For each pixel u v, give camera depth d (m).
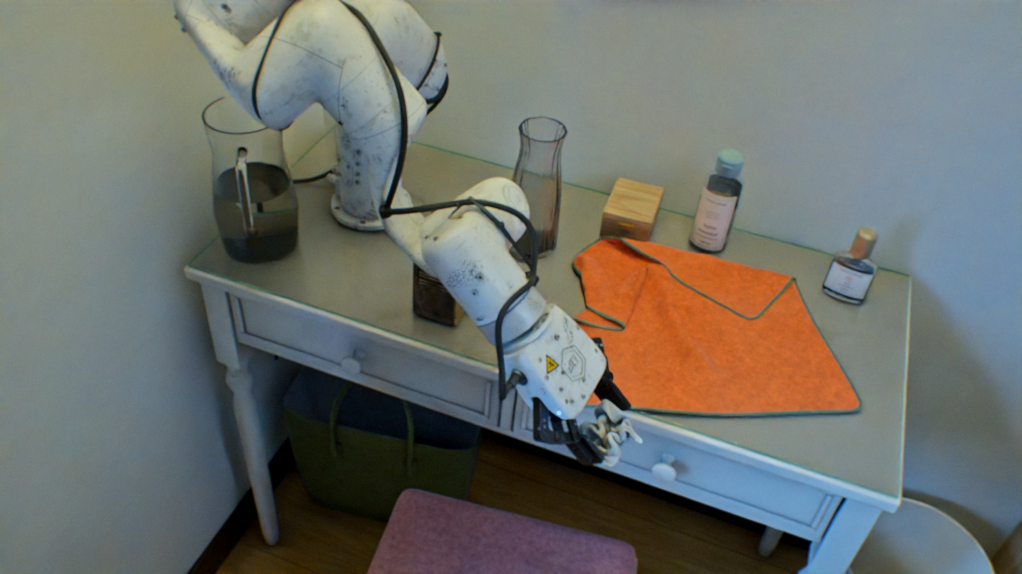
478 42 1.398
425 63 1.134
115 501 1.340
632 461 1.187
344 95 0.869
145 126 1.159
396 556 1.240
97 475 1.278
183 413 1.451
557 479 1.925
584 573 1.238
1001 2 1.090
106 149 1.102
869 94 1.220
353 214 1.347
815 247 1.399
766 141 1.320
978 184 1.240
